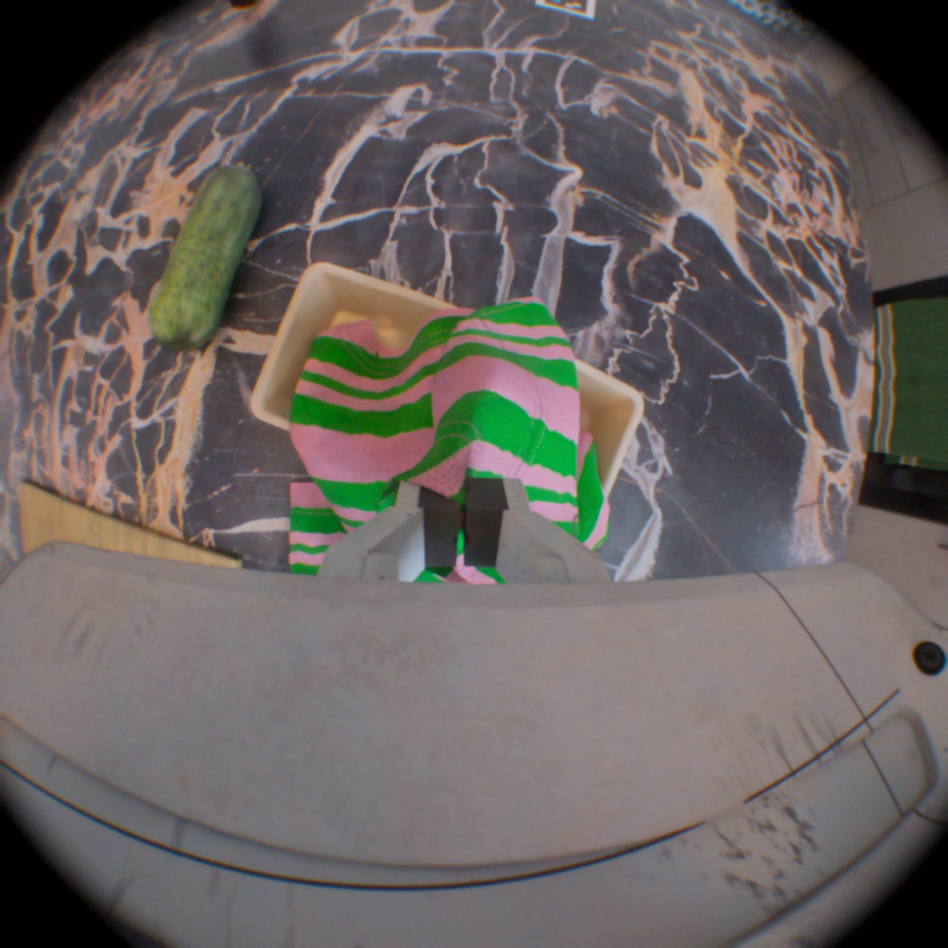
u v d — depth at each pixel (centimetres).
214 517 24.0
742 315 25.1
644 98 21.2
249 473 23.8
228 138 18.8
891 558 53.1
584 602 5.2
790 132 22.1
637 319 24.5
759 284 24.8
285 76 18.0
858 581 5.5
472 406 10.6
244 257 21.3
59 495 21.7
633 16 18.5
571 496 19.9
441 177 21.7
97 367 20.8
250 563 24.7
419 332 20.2
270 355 19.3
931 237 34.2
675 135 22.0
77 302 19.3
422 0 16.9
